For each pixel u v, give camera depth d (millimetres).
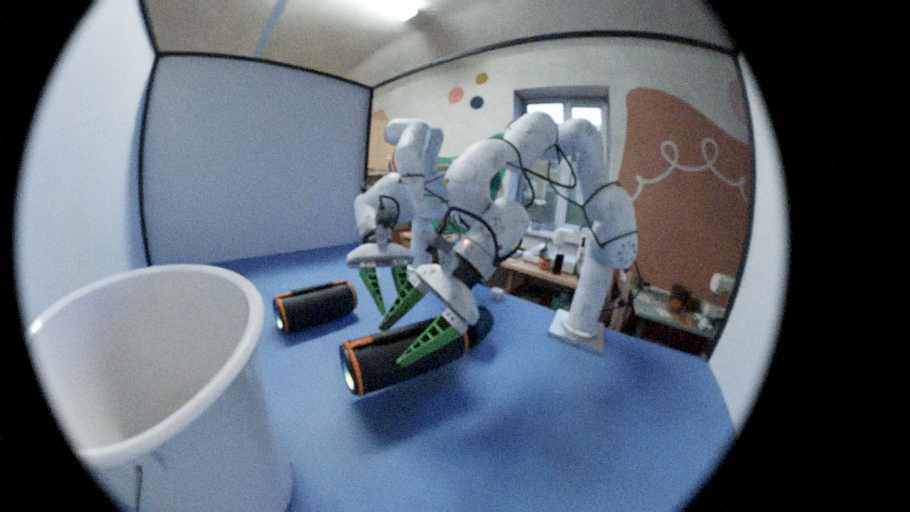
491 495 172
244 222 957
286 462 176
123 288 143
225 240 904
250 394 123
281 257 1060
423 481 204
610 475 135
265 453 126
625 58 910
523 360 456
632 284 1157
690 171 749
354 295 610
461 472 215
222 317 220
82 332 73
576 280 1204
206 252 843
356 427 290
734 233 468
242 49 1822
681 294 690
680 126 734
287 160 1043
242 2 1049
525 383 383
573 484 150
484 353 491
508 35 1492
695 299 641
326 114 1119
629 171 1160
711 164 581
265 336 479
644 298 920
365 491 185
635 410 230
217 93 704
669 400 203
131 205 485
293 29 1684
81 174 169
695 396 162
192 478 50
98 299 106
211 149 766
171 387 183
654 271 1066
